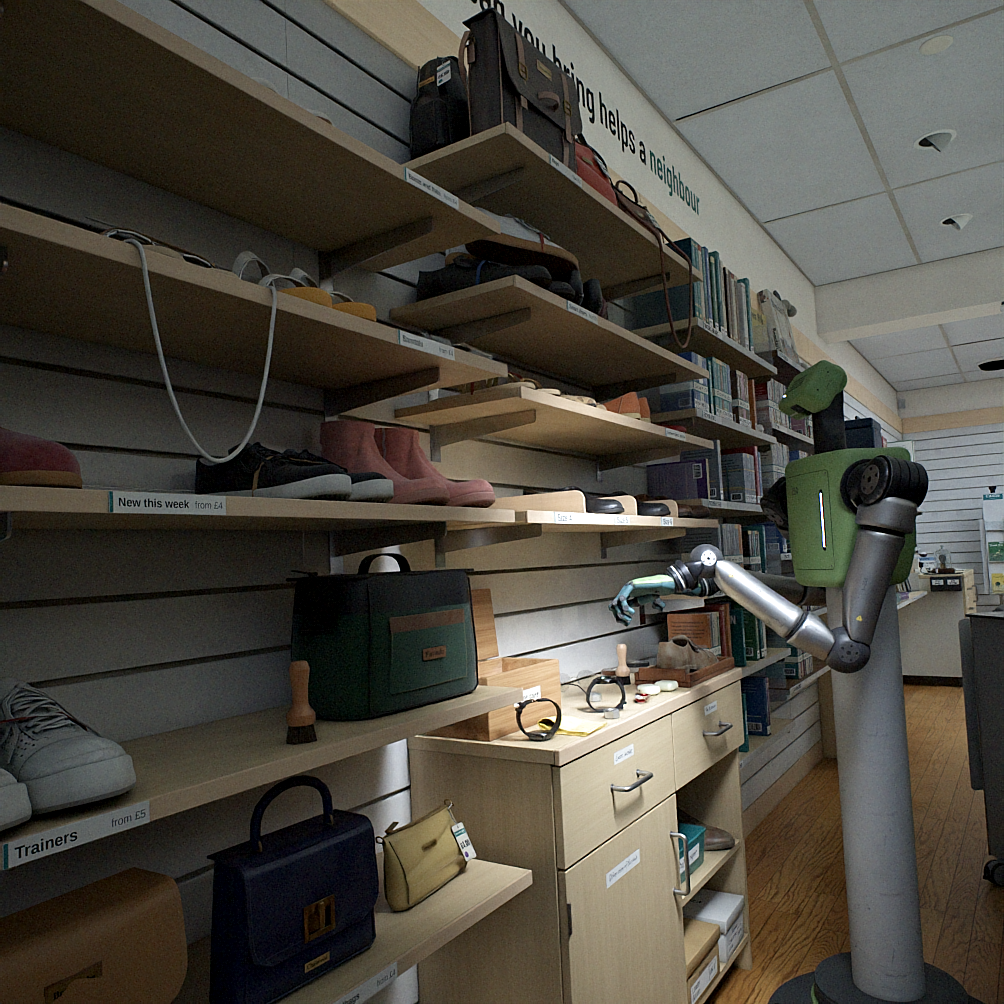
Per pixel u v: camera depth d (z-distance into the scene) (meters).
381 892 1.300
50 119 1.002
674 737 1.818
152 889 0.858
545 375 2.150
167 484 1.176
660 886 1.700
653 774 1.709
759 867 2.901
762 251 4.127
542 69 1.620
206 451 1.235
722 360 2.896
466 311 1.592
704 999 1.907
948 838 3.095
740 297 2.902
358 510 1.071
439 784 1.530
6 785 0.696
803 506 1.883
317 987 1.015
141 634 1.126
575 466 2.231
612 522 1.711
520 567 1.959
